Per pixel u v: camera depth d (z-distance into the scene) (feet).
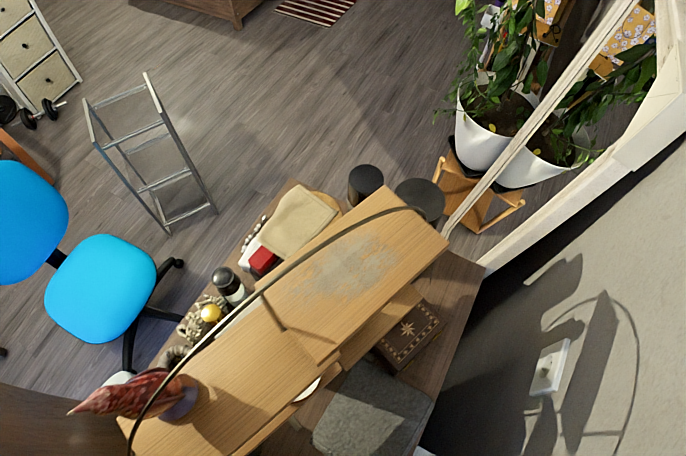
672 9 1.741
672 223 1.347
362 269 1.146
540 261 2.967
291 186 2.492
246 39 9.965
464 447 2.607
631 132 1.610
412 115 8.557
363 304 1.090
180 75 9.204
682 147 1.475
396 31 10.218
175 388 0.973
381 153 7.972
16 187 4.183
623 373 1.252
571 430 1.404
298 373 1.143
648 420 1.002
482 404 2.711
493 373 2.821
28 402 1.128
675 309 1.121
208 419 1.068
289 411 1.339
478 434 2.465
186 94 8.842
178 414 1.049
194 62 9.466
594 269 1.908
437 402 4.385
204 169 7.692
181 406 1.054
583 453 1.244
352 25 10.332
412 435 1.736
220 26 10.296
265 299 0.840
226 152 7.928
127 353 5.479
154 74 9.237
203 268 6.580
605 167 1.796
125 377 1.507
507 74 4.588
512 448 1.848
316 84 9.045
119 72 9.306
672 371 1.002
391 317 1.687
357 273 1.135
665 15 1.897
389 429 1.758
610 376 1.325
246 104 8.670
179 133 8.196
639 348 1.227
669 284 1.213
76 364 5.657
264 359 1.162
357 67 9.391
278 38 9.987
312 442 1.724
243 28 10.234
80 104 8.709
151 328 6.015
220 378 1.130
